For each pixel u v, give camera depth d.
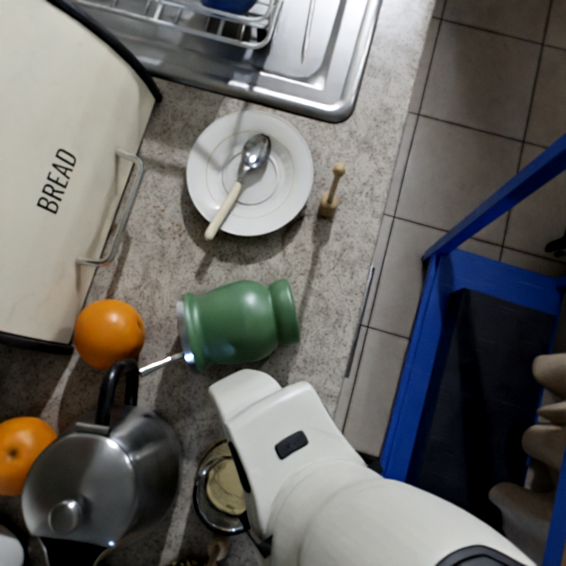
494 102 1.552
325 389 0.500
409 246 1.477
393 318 1.442
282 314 0.440
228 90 0.552
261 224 0.513
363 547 0.186
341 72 0.555
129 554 0.476
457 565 0.163
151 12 0.580
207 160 0.528
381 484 0.226
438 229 1.486
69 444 0.377
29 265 0.433
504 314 1.189
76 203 0.463
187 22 0.577
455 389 1.160
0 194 0.410
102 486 0.369
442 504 0.200
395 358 1.422
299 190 0.519
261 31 0.548
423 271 1.464
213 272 0.522
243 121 0.532
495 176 1.511
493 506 1.116
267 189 0.530
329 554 0.199
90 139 0.464
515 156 1.521
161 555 0.475
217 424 0.495
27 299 0.437
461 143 1.530
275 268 0.521
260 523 0.270
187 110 0.554
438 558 0.165
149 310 0.516
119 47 0.470
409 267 1.466
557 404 0.911
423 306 1.310
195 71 0.556
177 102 0.555
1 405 0.501
